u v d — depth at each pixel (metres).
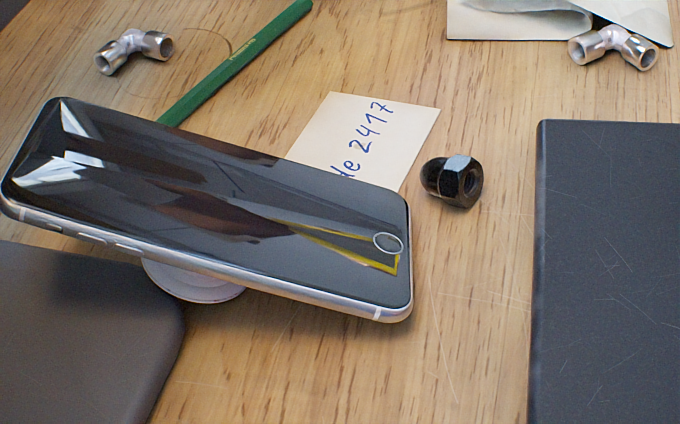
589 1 0.410
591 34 0.402
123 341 0.294
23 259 0.325
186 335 0.308
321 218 0.315
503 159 0.364
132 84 0.422
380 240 0.317
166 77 0.423
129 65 0.434
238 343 0.305
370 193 0.336
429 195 0.352
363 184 0.338
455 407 0.280
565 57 0.413
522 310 0.307
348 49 0.428
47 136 0.297
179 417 0.283
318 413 0.282
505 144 0.370
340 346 0.301
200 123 0.395
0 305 0.308
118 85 0.422
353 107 0.394
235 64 0.416
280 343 0.304
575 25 0.426
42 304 0.308
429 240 0.334
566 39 0.421
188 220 0.290
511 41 0.425
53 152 0.292
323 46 0.432
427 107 0.390
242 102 0.404
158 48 0.424
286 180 0.324
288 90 0.408
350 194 0.331
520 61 0.412
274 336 0.306
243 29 0.449
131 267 0.319
